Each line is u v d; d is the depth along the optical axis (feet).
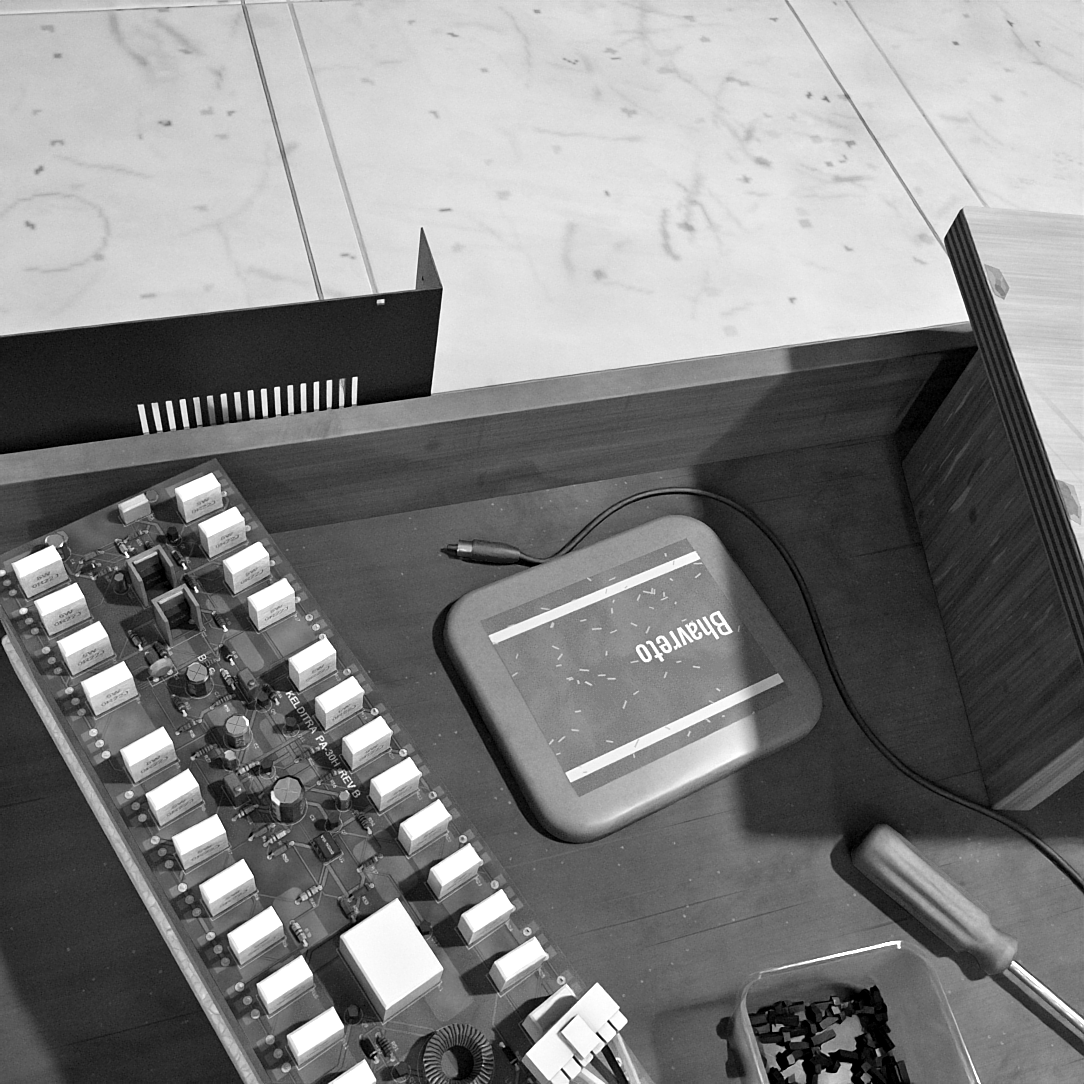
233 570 1.725
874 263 3.112
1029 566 2.070
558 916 1.948
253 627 1.751
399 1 3.445
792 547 2.420
